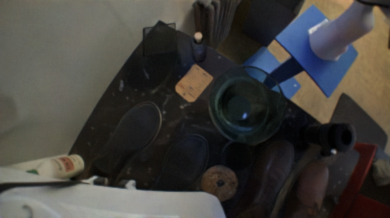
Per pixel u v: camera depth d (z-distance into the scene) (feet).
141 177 1.168
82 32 0.967
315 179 1.013
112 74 1.580
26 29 0.604
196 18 2.142
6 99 0.665
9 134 0.762
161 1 1.546
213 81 1.271
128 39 1.484
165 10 1.719
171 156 1.069
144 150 1.201
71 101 1.227
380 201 1.069
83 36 0.995
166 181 0.968
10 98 0.688
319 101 3.985
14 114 0.753
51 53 0.830
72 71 1.077
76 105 1.313
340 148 0.753
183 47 1.323
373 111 3.876
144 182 1.162
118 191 0.321
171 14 1.885
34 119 0.929
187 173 1.020
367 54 4.183
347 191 1.224
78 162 1.124
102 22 1.076
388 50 4.201
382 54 4.177
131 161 1.189
